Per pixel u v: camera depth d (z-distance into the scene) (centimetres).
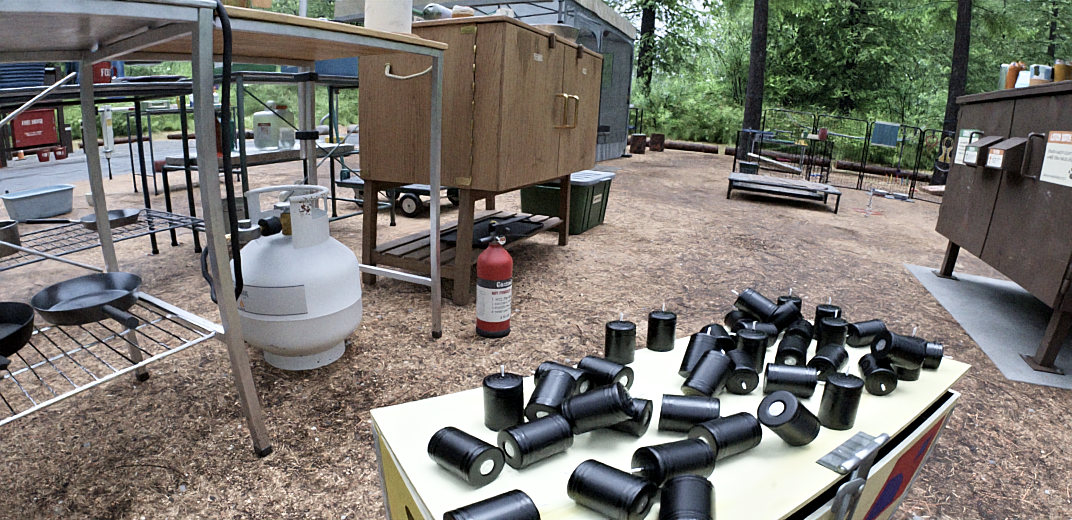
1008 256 134.3
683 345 61.6
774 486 31.9
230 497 68.7
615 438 40.4
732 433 35.1
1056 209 107.4
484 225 204.8
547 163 166.6
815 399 44.7
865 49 1038.6
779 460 35.1
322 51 105.9
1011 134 137.6
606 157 679.0
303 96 128.1
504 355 124.3
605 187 266.9
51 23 48.5
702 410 39.2
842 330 53.2
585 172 274.4
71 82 109.7
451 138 140.9
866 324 56.8
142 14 47.6
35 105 132.9
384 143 151.4
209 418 88.5
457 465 33.5
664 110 1219.5
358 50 106.7
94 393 90.3
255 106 1833.9
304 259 102.0
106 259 87.3
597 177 252.6
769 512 29.1
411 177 150.9
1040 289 111.6
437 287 127.0
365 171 157.8
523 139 146.8
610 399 37.5
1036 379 105.7
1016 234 130.5
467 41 129.5
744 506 30.1
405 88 142.3
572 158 187.2
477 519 26.2
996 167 134.6
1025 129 127.4
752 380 46.2
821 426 39.5
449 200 319.1
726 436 34.8
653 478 30.9
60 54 68.7
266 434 79.7
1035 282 115.0
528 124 147.7
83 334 115.4
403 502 39.7
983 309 161.6
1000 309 161.7
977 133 162.9
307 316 102.3
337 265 106.5
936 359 47.3
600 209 271.5
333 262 106.0
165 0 49.1
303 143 132.6
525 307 155.4
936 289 185.2
